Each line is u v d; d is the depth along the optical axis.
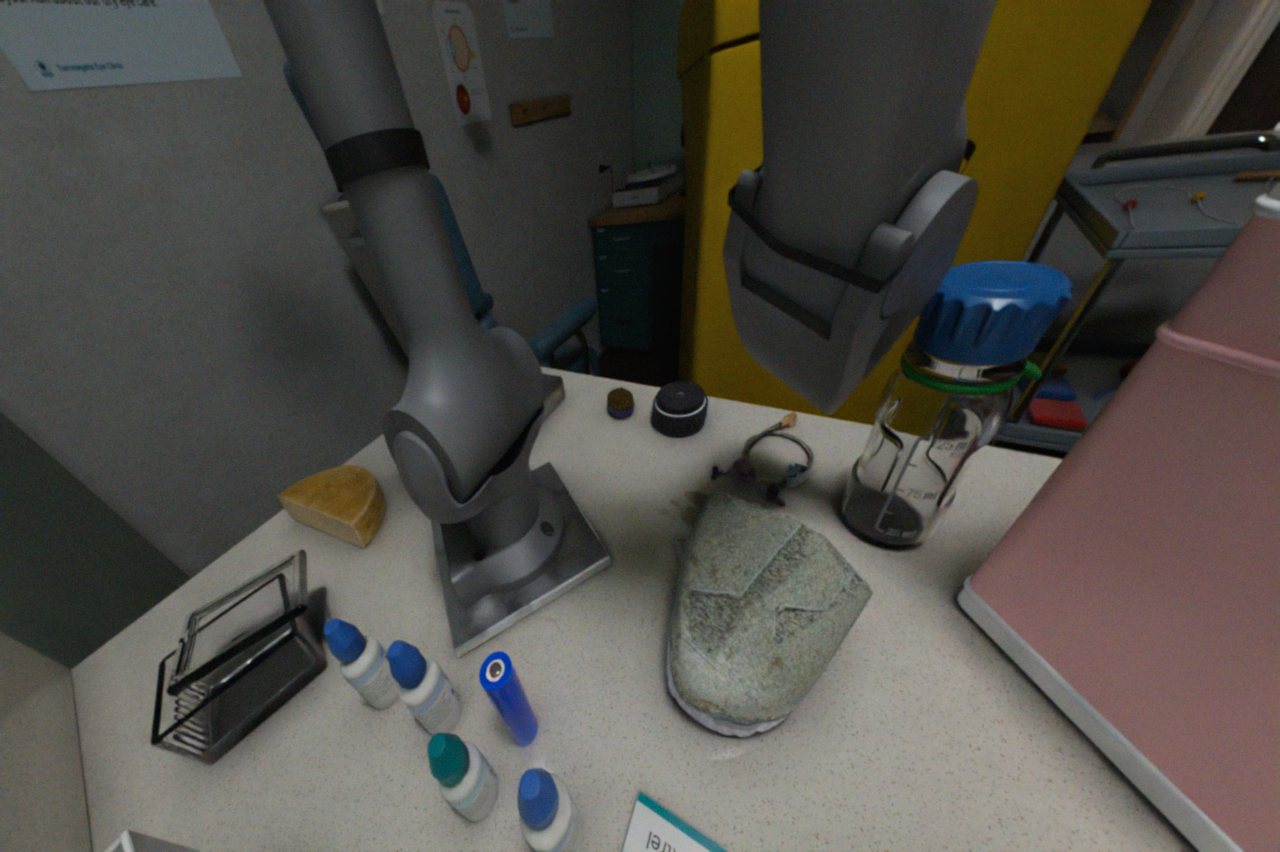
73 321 0.829
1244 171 0.764
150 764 0.256
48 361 0.814
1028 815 0.164
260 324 1.100
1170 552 0.141
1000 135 0.760
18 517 0.511
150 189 0.875
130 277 0.881
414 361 0.212
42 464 0.754
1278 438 0.116
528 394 0.258
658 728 0.214
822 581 0.187
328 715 0.256
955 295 0.182
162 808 0.235
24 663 0.289
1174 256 0.645
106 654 0.333
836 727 0.199
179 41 0.860
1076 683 0.176
